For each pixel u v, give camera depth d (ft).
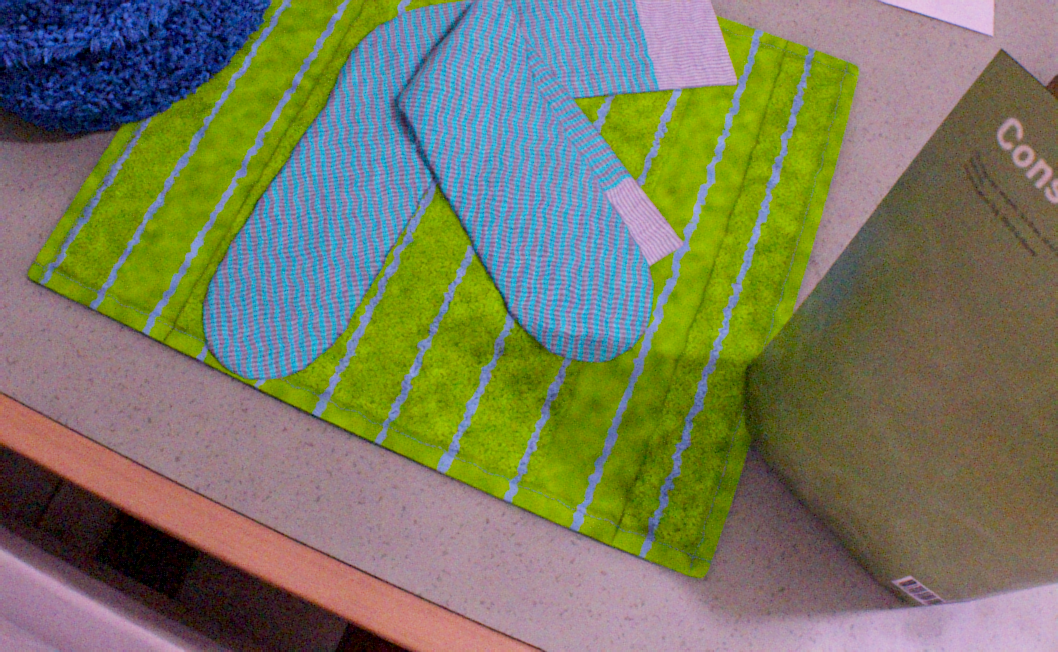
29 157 1.660
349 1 1.776
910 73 1.721
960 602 1.320
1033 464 0.927
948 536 1.123
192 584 3.709
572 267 1.519
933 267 0.923
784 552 1.365
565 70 1.691
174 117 1.675
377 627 1.331
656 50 1.710
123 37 1.492
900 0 1.790
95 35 1.440
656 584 1.351
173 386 1.483
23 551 1.503
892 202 0.977
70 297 1.533
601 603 1.341
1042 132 0.762
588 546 1.376
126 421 1.459
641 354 1.484
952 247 0.890
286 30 1.751
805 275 1.551
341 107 1.663
